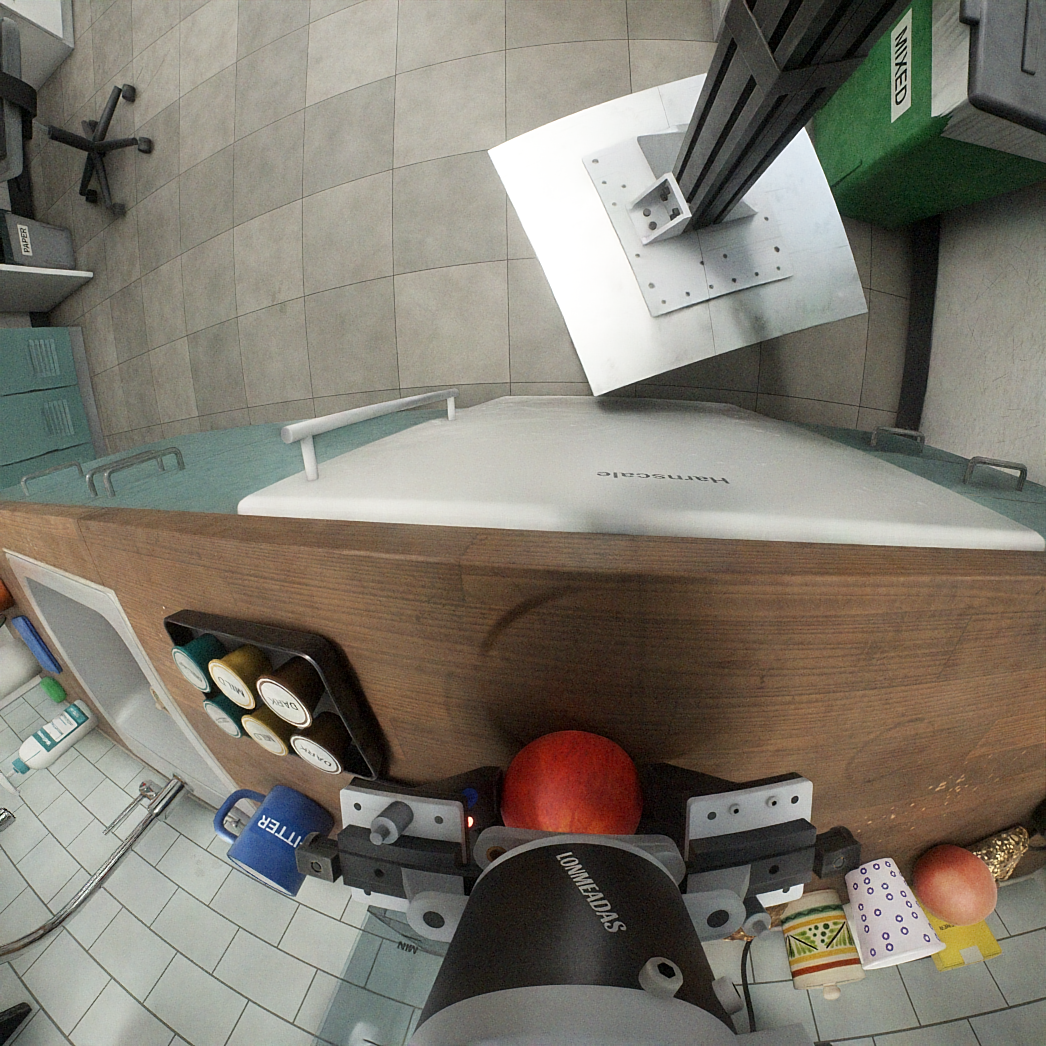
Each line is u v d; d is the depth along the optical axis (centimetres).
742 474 25.5
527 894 5.5
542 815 13.4
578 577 14.9
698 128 23.1
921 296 64.9
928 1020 17.5
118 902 28.1
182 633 20.7
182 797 42.2
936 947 14.1
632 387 94.4
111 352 113.0
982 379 51.5
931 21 20.7
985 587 11.9
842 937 21.0
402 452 33.5
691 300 44.3
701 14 49.4
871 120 38.6
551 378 96.7
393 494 22.1
